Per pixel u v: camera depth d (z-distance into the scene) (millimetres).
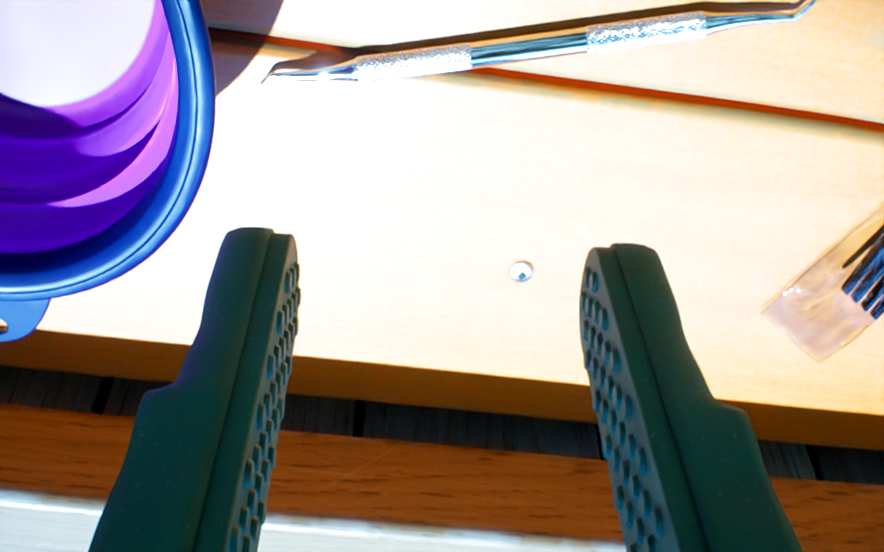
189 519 86
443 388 308
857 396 311
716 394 310
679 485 95
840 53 223
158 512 86
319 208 256
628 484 106
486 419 333
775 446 346
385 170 247
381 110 234
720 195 253
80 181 223
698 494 93
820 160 245
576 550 283
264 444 104
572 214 257
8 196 223
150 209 196
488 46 217
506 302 280
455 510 283
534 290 277
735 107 237
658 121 237
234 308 113
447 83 229
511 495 290
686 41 221
